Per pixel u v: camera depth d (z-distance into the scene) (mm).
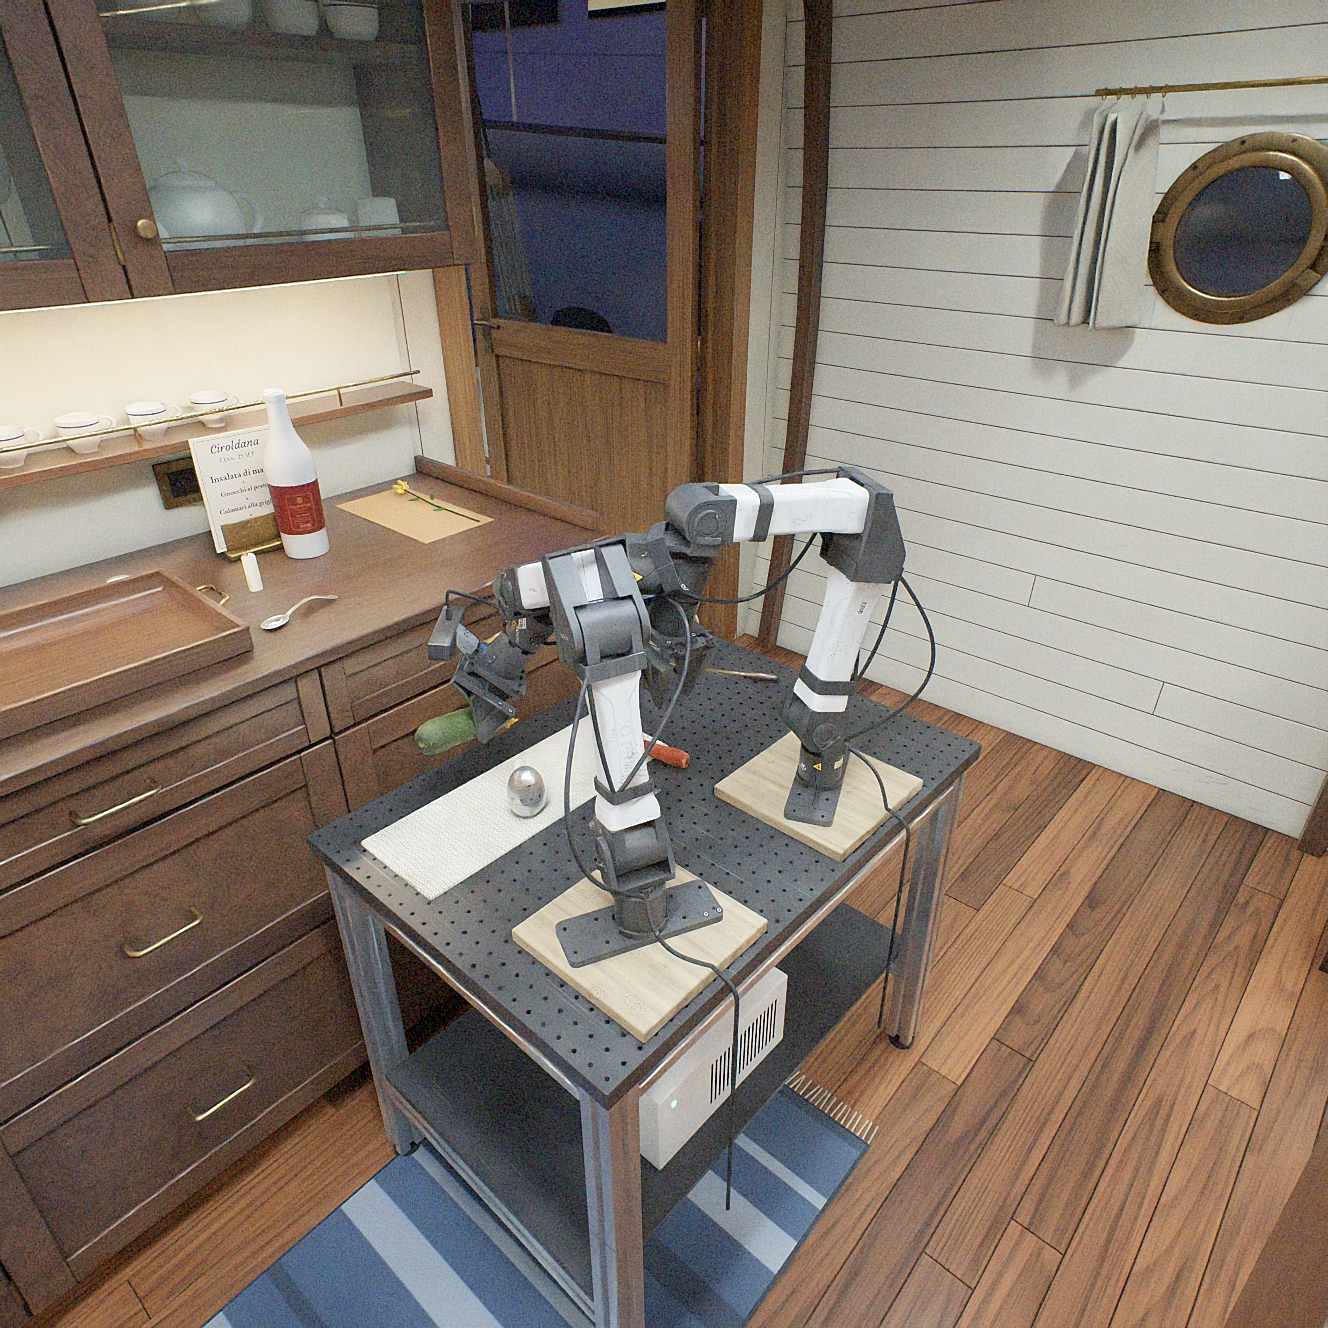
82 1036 1281
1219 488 2285
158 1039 1369
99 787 1188
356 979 1444
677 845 1293
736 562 3149
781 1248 1506
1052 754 2693
